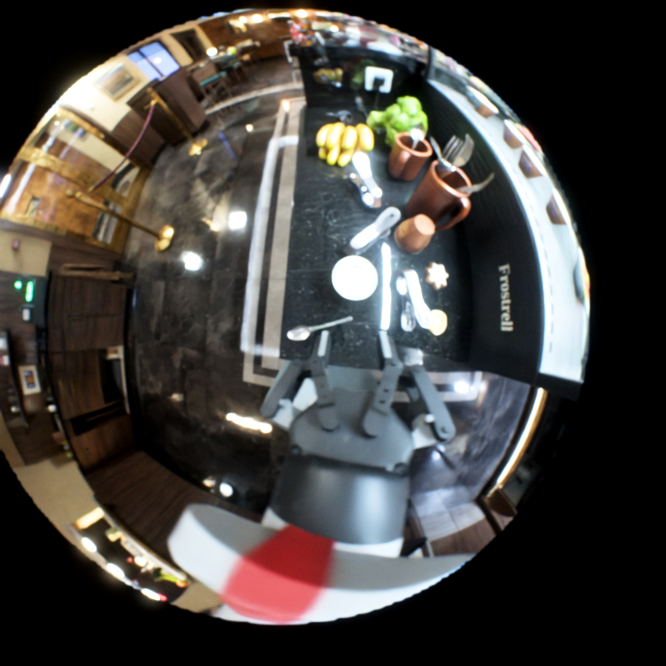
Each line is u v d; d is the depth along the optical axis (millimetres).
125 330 1394
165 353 1255
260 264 1047
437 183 148
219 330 1109
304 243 315
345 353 289
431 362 244
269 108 1119
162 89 556
